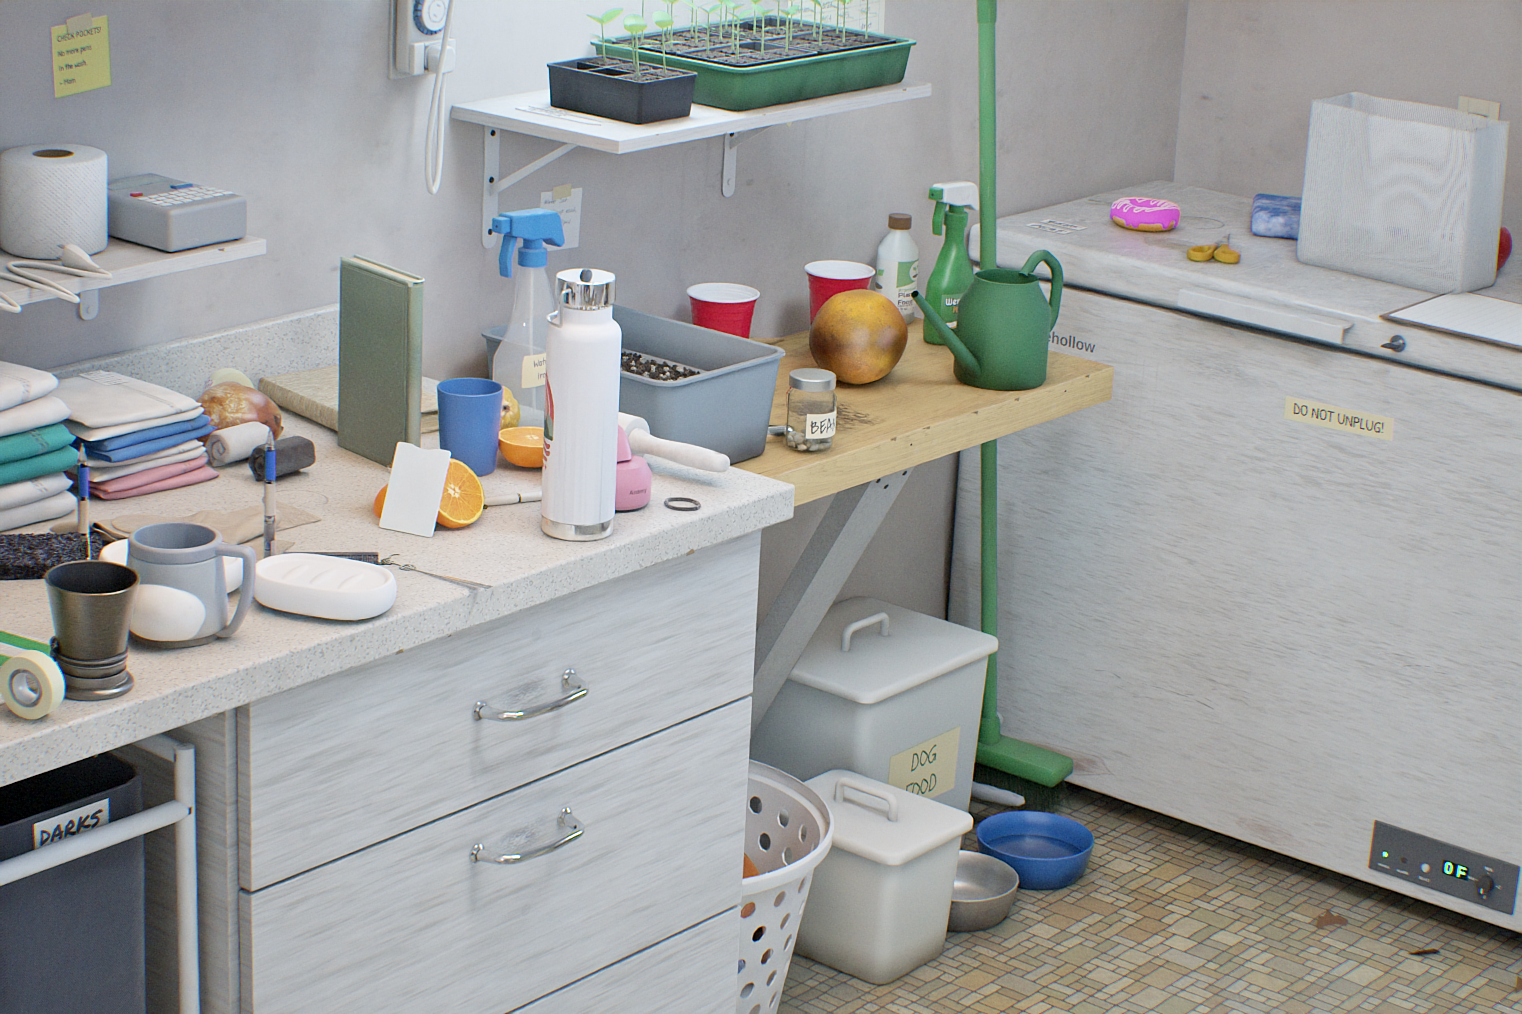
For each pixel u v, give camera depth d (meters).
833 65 3.819
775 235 4.227
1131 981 4.107
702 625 3.253
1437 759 4.238
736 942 3.438
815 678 4.233
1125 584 4.517
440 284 3.736
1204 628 4.444
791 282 4.280
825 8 4.196
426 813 2.978
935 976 4.098
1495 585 4.126
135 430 3.120
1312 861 4.405
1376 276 4.375
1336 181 4.474
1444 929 4.297
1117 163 4.869
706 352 3.791
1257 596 4.375
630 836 3.241
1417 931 4.288
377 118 3.587
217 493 3.157
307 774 2.836
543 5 3.762
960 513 4.686
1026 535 4.614
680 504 3.197
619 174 3.946
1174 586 4.463
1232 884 4.417
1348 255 4.493
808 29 3.981
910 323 4.385
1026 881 4.360
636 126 3.599
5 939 2.684
